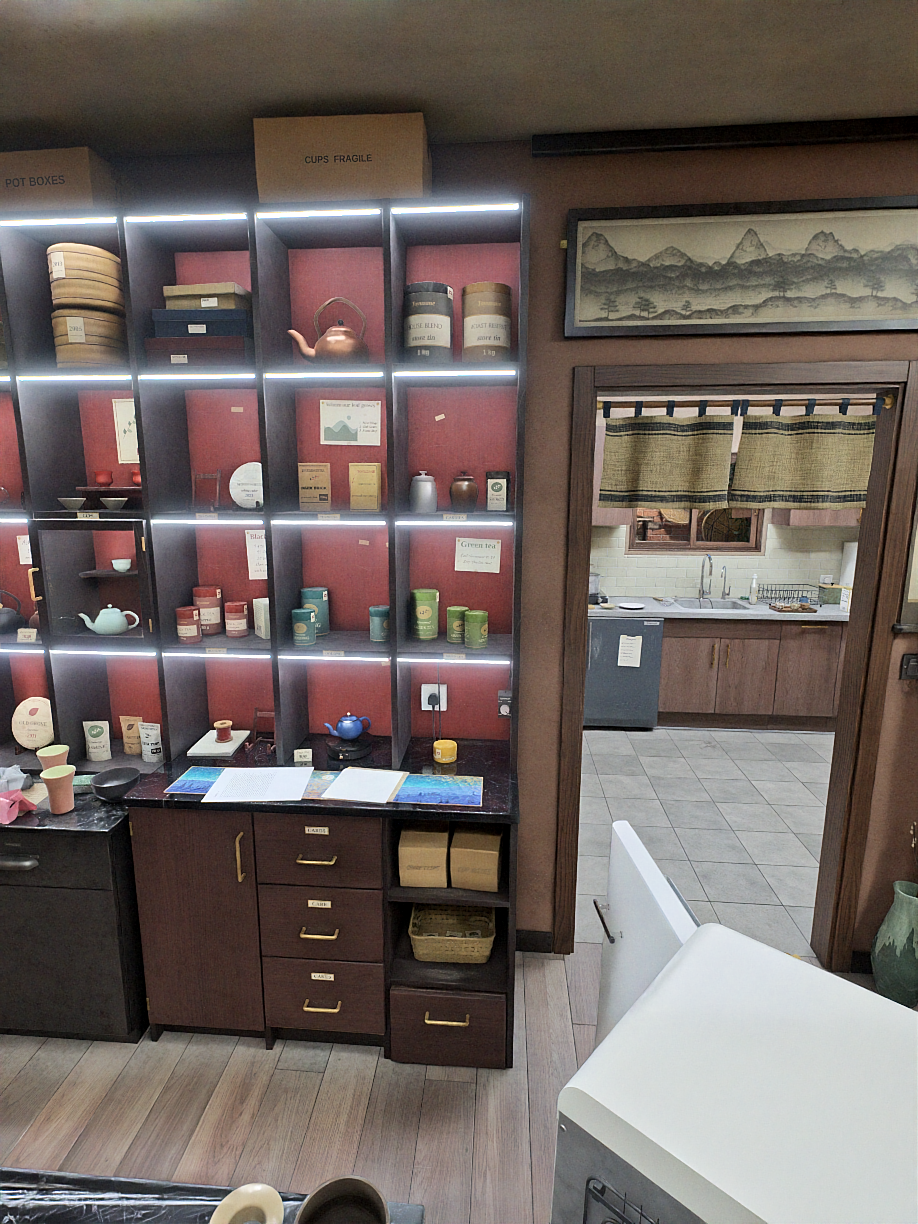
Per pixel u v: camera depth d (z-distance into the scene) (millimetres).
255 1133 1726
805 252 1885
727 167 1869
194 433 2130
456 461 2075
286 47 1508
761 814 3416
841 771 2226
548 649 2184
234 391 2093
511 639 2088
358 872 1815
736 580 4903
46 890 1846
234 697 2297
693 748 4284
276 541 1934
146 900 1892
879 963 2136
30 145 1943
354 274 1994
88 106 1744
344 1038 1995
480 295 1781
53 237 1912
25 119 1808
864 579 2104
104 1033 1924
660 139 1844
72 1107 1800
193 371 1824
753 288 1914
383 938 1858
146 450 1888
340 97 1698
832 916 2277
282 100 1712
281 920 1866
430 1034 1898
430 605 2062
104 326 1901
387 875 1833
